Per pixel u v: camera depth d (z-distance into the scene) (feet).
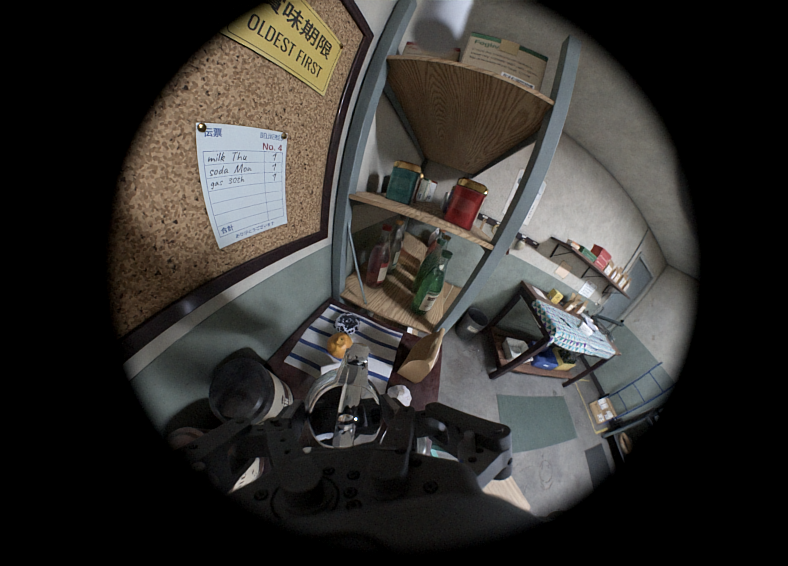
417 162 3.038
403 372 1.065
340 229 1.216
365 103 0.687
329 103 0.512
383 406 0.286
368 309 1.615
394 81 0.737
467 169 2.982
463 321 4.941
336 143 0.731
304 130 0.501
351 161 0.919
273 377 0.533
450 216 1.154
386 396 0.309
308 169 0.669
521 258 3.964
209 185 0.242
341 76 0.436
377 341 1.342
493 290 4.741
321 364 0.973
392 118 1.222
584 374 2.706
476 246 4.242
